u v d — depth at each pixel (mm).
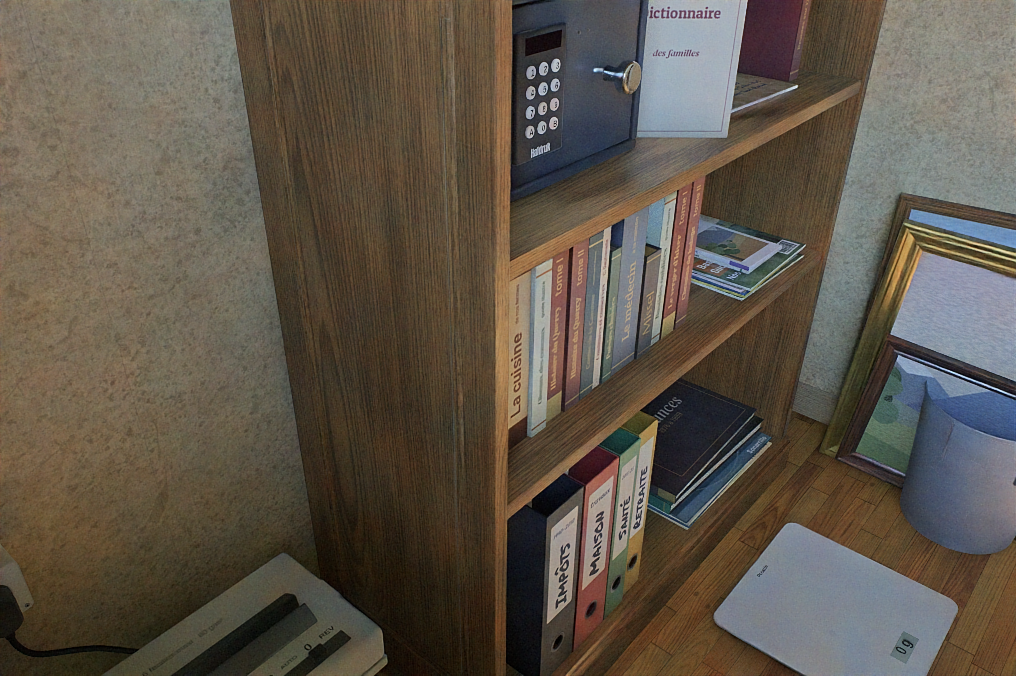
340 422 1005
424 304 802
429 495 937
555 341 962
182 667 909
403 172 745
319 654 917
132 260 855
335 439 1031
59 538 904
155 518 993
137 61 789
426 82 681
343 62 738
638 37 919
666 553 1379
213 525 1068
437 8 641
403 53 685
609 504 1122
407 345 848
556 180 890
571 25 820
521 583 1087
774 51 1255
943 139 1445
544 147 843
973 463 1396
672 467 1470
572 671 1190
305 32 756
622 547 1215
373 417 950
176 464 989
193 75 836
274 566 1039
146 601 1027
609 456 1101
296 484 1160
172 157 849
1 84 708
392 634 1144
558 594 1100
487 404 800
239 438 1050
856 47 1260
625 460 1111
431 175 722
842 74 1289
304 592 1004
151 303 889
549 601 1086
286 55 788
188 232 893
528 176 853
